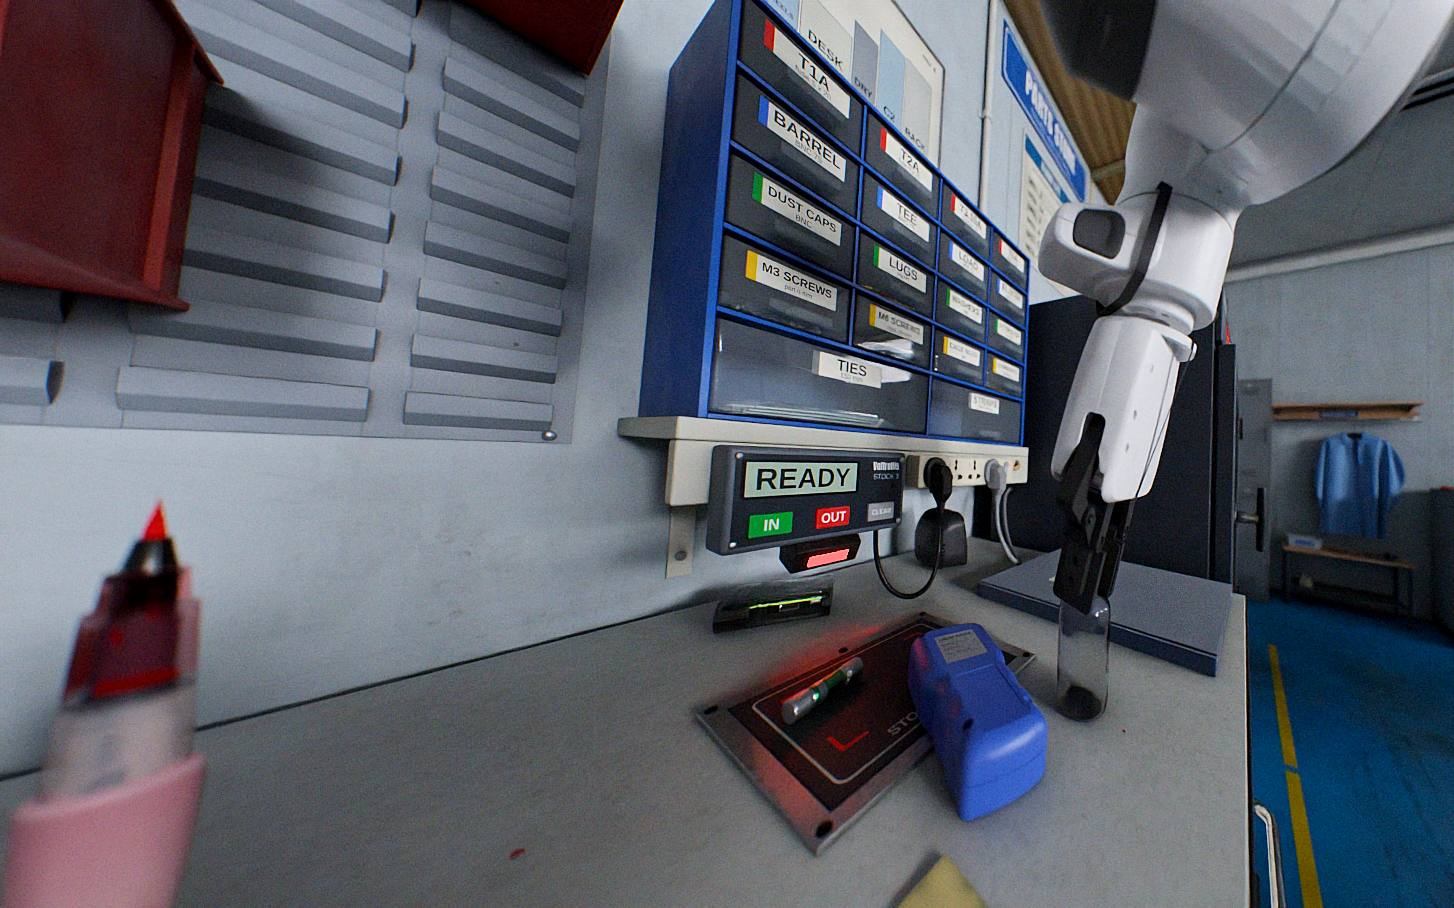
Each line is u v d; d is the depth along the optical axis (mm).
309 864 142
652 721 223
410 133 259
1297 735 1587
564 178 313
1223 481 542
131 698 90
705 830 162
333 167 237
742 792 181
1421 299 3076
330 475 239
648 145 363
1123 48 137
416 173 261
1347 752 1506
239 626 218
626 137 350
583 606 332
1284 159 165
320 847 148
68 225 140
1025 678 286
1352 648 2404
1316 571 3330
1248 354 3714
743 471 270
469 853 149
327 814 160
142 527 198
